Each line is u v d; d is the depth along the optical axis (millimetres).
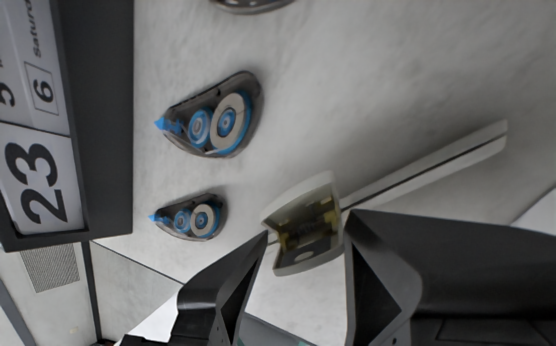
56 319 1941
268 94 106
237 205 142
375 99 86
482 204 82
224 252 165
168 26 120
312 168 109
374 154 93
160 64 132
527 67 65
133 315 1846
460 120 76
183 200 167
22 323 1669
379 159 93
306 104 99
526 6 62
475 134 67
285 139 110
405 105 82
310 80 95
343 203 91
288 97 102
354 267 76
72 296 1934
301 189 73
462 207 85
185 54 121
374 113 88
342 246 76
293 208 90
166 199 178
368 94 87
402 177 79
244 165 128
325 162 104
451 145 71
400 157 89
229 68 111
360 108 90
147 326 438
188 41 117
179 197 168
